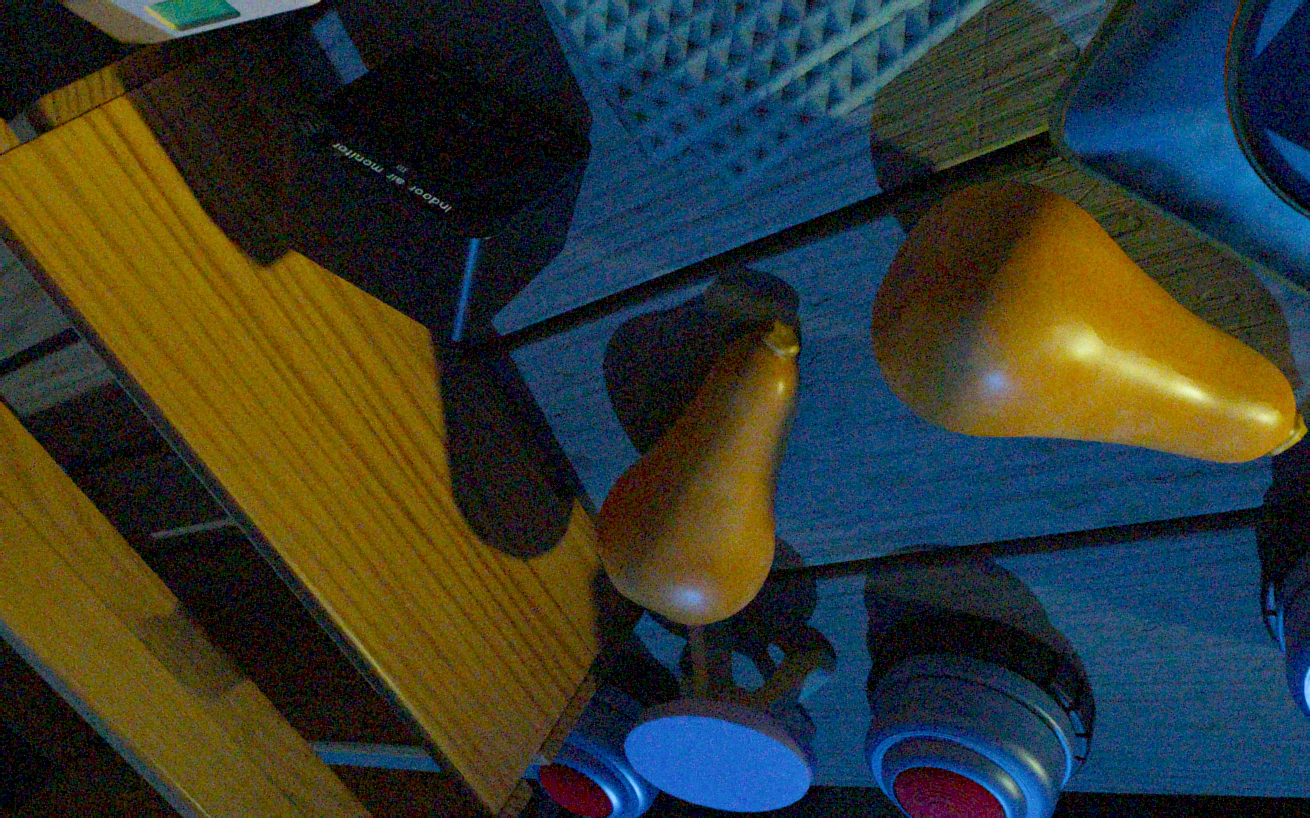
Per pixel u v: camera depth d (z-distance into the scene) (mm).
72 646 302
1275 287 288
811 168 326
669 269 374
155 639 321
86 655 305
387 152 317
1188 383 277
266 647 656
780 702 457
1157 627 377
